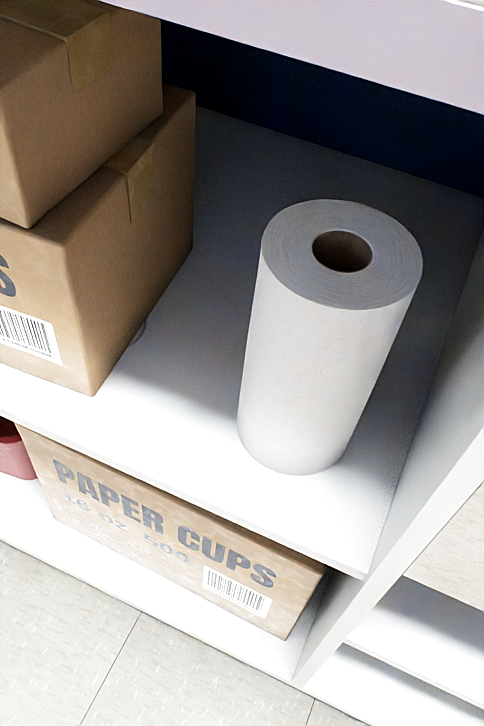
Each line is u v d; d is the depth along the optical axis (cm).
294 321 41.6
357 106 83.1
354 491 57.2
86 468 74.4
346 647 90.2
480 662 66.4
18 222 45.2
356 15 17.7
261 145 88.4
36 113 41.0
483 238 75.3
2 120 38.6
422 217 81.6
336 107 84.4
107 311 56.3
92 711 93.2
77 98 44.0
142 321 66.3
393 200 83.3
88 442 58.1
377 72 18.6
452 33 17.1
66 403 60.5
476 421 33.9
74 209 47.3
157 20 48.7
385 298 40.0
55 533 96.9
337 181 84.8
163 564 88.5
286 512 55.5
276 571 71.0
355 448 60.0
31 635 98.8
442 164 84.1
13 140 40.0
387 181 85.7
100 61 44.5
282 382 47.2
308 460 55.4
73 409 60.1
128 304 60.5
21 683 94.7
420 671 65.4
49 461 78.8
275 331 43.8
